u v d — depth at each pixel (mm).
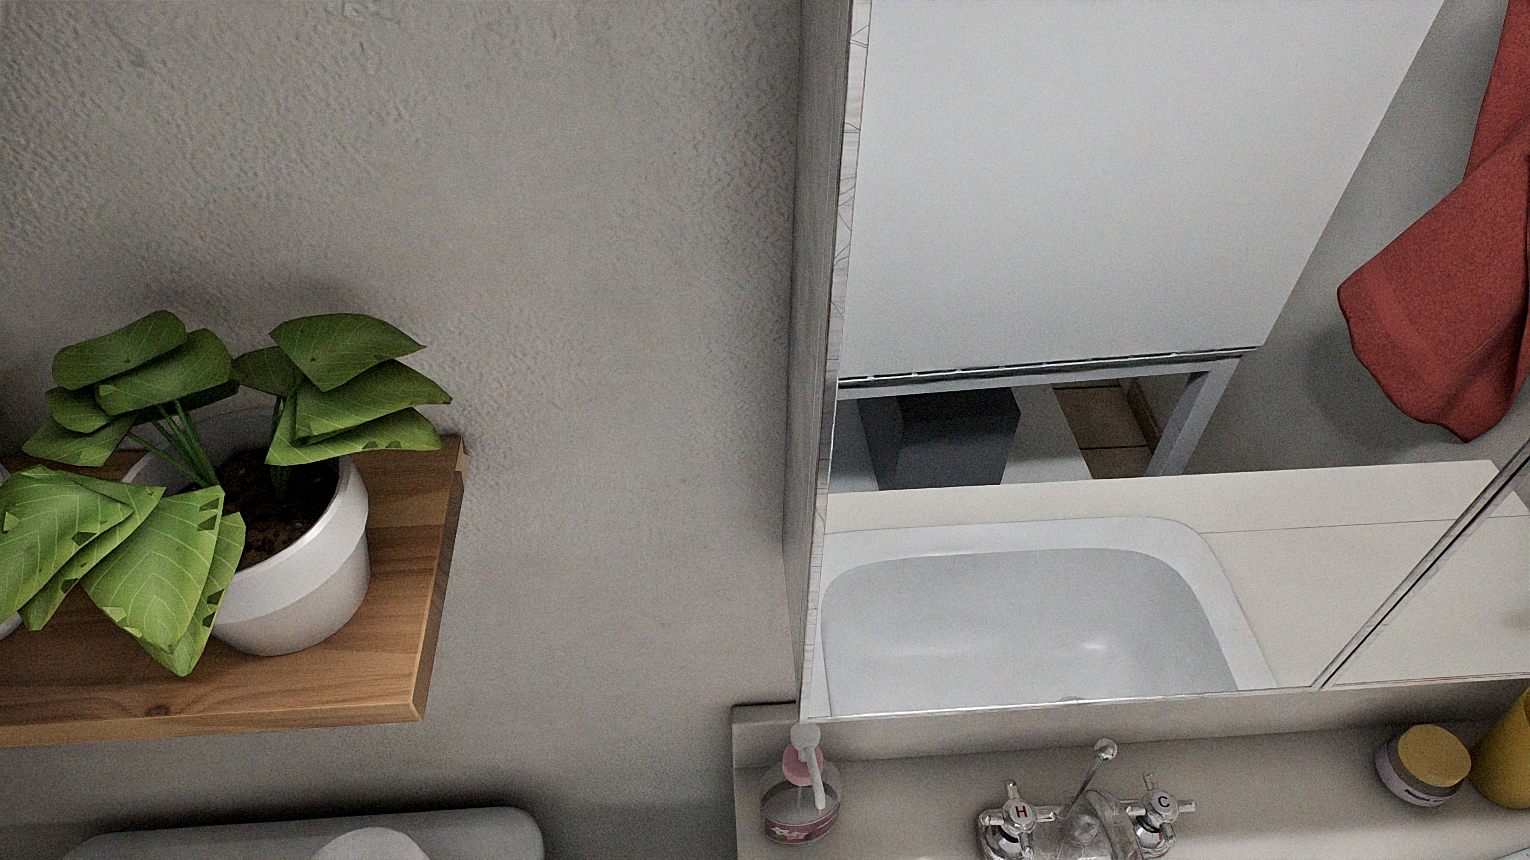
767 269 492
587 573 680
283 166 431
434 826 905
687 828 1046
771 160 446
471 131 425
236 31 386
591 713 835
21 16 376
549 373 535
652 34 398
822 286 367
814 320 397
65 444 403
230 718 450
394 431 421
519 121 423
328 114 414
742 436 585
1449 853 845
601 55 403
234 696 451
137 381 417
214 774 871
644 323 513
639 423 570
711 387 552
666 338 522
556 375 537
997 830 822
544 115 421
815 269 384
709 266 488
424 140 426
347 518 434
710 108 425
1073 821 810
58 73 393
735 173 450
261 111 411
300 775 885
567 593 696
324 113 414
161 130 414
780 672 805
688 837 1066
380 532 515
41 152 418
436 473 543
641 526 644
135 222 447
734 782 884
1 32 380
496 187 446
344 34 389
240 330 498
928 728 856
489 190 447
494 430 566
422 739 849
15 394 519
